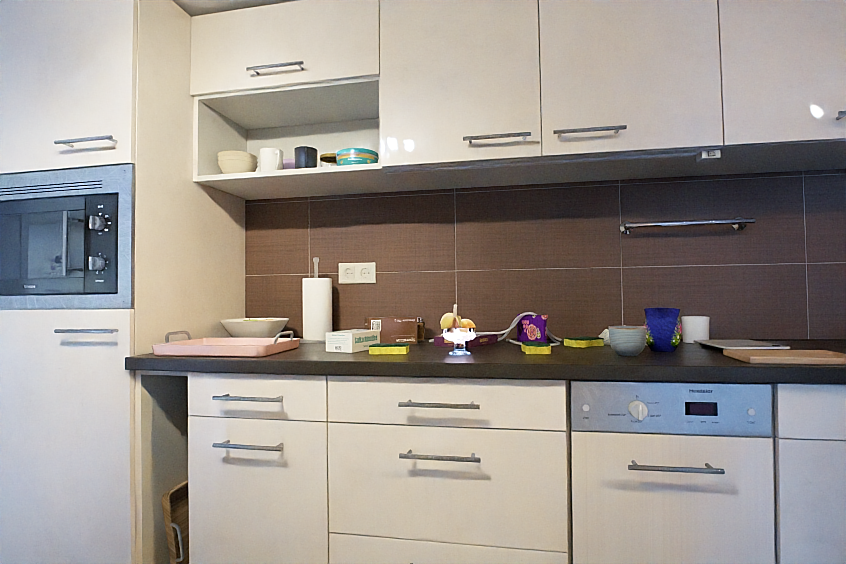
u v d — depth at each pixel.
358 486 1.197
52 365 1.384
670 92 1.311
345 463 1.205
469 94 1.419
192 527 1.284
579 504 1.095
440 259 1.779
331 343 1.406
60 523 1.367
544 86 1.377
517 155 1.388
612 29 1.345
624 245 1.656
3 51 1.449
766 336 1.564
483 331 1.742
